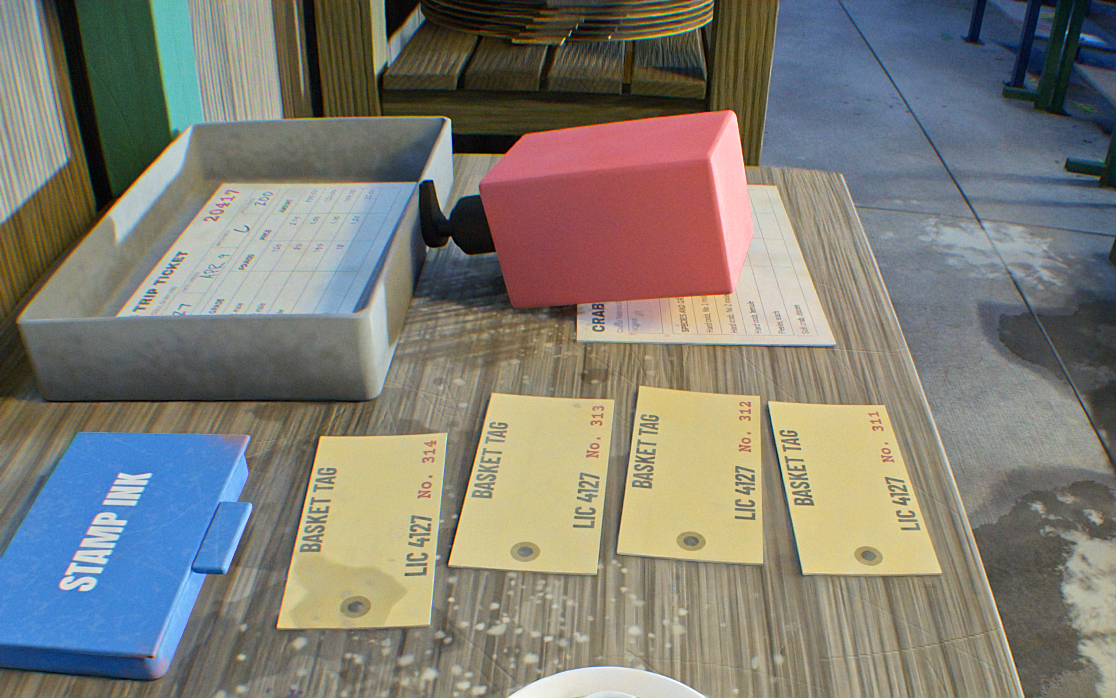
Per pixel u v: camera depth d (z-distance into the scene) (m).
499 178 0.510
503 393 0.505
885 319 0.587
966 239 2.829
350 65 1.119
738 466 0.473
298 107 1.109
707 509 0.450
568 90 1.157
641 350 0.542
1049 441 2.121
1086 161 3.268
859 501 0.461
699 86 1.158
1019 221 2.970
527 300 0.553
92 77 0.598
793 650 0.395
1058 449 2.103
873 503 0.461
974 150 3.399
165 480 0.410
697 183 0.489
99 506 0.395
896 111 3.629
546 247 0.529
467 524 0.431
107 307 0.539
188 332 0.456
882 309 0.596
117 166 0.644
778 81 3.771
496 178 0.511
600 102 1.183
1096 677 1.636
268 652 0.373
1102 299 2.643
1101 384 2.314
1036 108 3.863
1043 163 3.387
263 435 0.468
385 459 0.459
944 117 3.639
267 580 0.400
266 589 0.397
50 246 0.609
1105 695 1.608
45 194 0.593
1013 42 4.700
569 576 0.415
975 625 0.411
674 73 1.178
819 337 0.560
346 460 0.456
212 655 0.369
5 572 0.363
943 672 0.391
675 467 0.469
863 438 0.497
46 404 0.477
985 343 2.398
